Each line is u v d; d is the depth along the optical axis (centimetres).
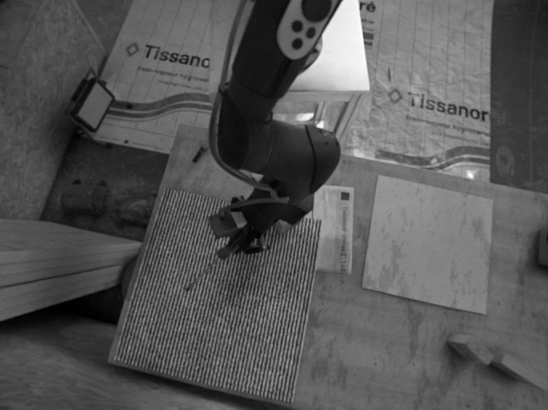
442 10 202.7
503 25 199.5
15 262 83.3
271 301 80.0
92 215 168.1
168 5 204.5
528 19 200.0
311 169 51.5
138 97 187.0
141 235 166.3
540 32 197.4
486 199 86.5
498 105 184.8
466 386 75.0
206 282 81.3
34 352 78.9
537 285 80.9
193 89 188.1
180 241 84.0
